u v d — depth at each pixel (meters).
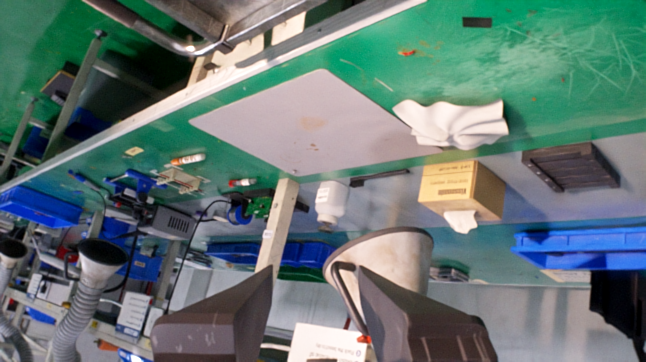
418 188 1.145
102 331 1.776
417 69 0.705
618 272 1.405
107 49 2.571
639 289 1.375
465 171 0.945
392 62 0.703
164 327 0.172
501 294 3.751
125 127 1.204
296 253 1.963
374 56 0.699
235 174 1.340
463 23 0.592
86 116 2.442
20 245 3.010
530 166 0.867
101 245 1.760
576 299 3.328
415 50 0.665
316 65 0.754
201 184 1.504
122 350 1.714
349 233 1.668
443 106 0.747
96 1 0.681
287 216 1.260
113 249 1.770
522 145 0.843
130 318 1.626
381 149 0.979
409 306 0.188
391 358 0.198
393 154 0.989
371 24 0.635
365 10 0.635
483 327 0.175
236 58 1.019
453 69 0.686
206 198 1.653
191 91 0.968
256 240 2.131
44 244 2.773
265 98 0.884
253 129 1.024
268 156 1.150
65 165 1.664
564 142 0.800
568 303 3.358
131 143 1.288
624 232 1.078
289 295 5.524
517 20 0.565
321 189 1.233
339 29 0.662
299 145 1.050
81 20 2.349
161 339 0.174
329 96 0.828
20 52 2.812
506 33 0.591
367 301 0.231
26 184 2.149
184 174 1.427
